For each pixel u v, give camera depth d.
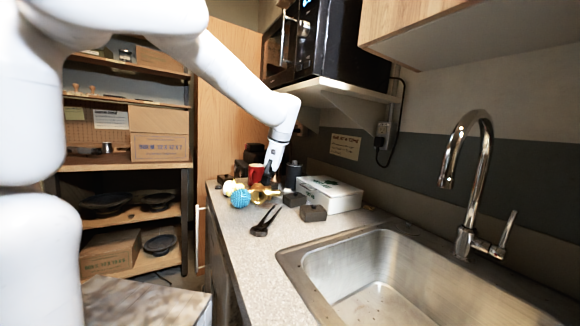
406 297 0.543
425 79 0.619
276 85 0.736
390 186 0.717
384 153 0.747
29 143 0.224
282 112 0.467
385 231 0.589
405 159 0.675
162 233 1.629
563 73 0.393
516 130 0.449
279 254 0.429
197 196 1.355
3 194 0.243
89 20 0.207
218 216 0.582
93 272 1.200
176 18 0.261
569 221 0.387
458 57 0.493
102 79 1.513
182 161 1.302
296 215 0.633
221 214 0.596
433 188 0.600
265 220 0.583
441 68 0.580
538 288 0.396
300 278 0.368
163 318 0.407
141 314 0.411
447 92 0.567
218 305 0.559
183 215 1.357
